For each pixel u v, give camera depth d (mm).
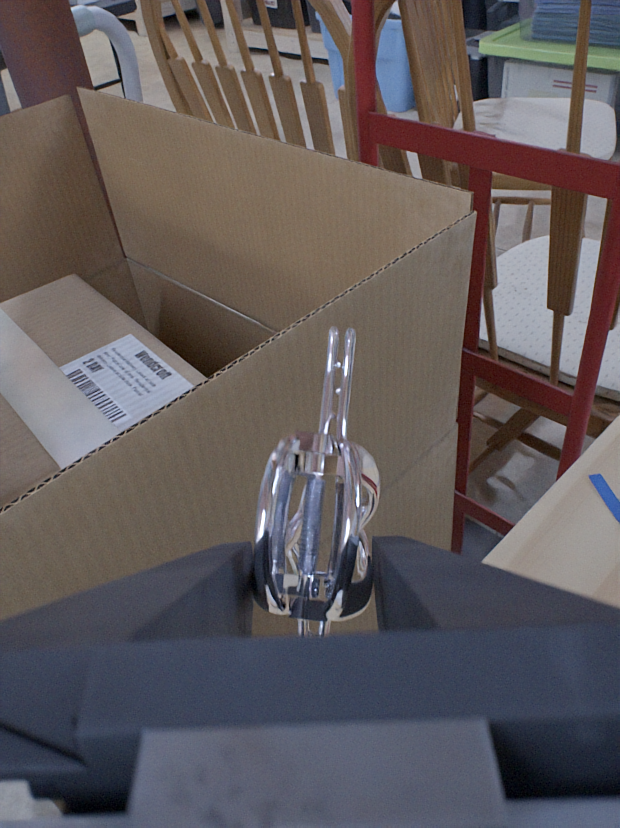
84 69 816
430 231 499
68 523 318
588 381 803
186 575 99
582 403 826
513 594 73
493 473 1557
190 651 51
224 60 1191
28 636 62
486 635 50
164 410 330
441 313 482
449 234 443
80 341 594
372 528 555
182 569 107
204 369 885
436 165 932
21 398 538
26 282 798
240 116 1262
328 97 3694
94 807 52
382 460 518
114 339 592
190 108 1390
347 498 120
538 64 2798
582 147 1700
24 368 568
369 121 833
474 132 747
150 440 332
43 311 638
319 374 409
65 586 335
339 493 126
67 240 813
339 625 586
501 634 50
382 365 457
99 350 581
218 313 782
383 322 434
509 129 1819
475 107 1976
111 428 500
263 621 493
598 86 2661
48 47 772
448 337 506
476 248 827
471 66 2986
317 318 383
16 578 310
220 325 794
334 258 589
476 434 1657
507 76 2893
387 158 994
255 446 396
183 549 390
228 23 4464
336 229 568
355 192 532
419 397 516
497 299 1225
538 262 1307
